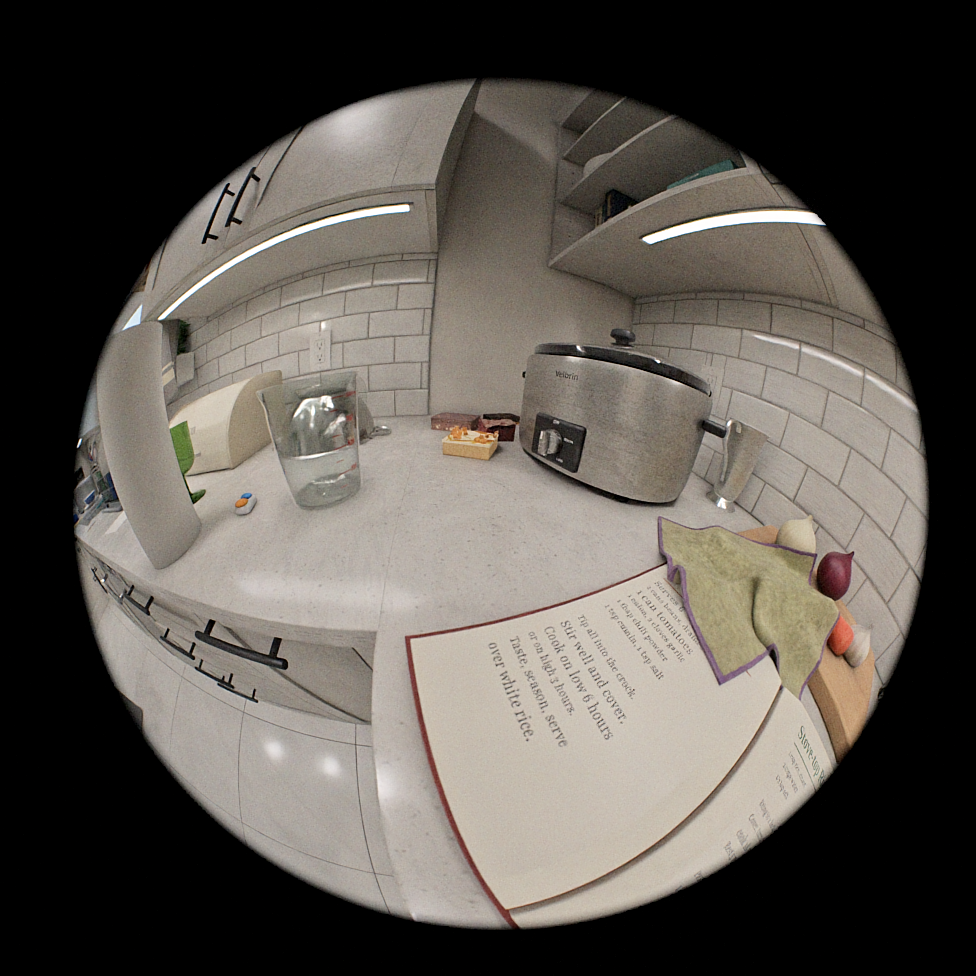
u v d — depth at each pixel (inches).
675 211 4.10
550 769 2.49
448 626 5.71
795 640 3.34
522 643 4.99
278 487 10.32
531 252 17.26
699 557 8.48
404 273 16.30
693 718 2.82
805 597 3.76
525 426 15.34
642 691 3.74
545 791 2.09
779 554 6.88
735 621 4.83
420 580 6.89
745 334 9.96
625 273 15.41
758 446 9.97
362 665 8.66
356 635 5.21
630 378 8.95
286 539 7.24
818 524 6.69
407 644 4.97
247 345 14.08
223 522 6.99
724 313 11.04
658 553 8.80
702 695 3.25
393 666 4.50
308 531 7.87
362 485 11.32
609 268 15.43
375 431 18.90
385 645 4.92
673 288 14.45
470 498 11.18
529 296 20.47
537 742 3.00
